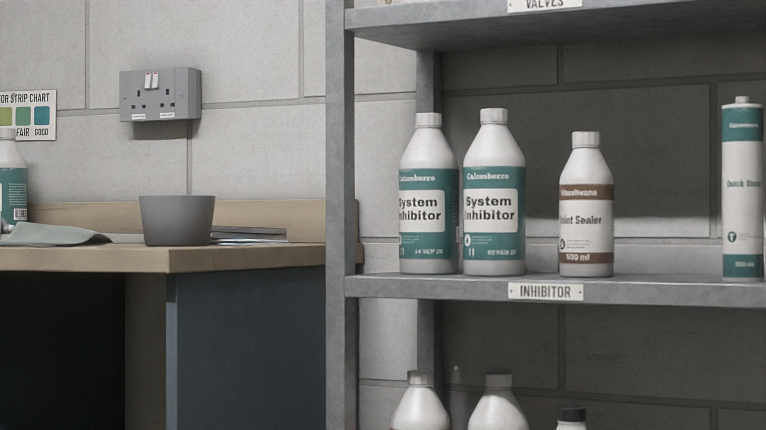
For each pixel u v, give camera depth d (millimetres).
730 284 1627
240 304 1927
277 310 2007
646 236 1986
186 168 2381
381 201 2195
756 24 1848
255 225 2284
